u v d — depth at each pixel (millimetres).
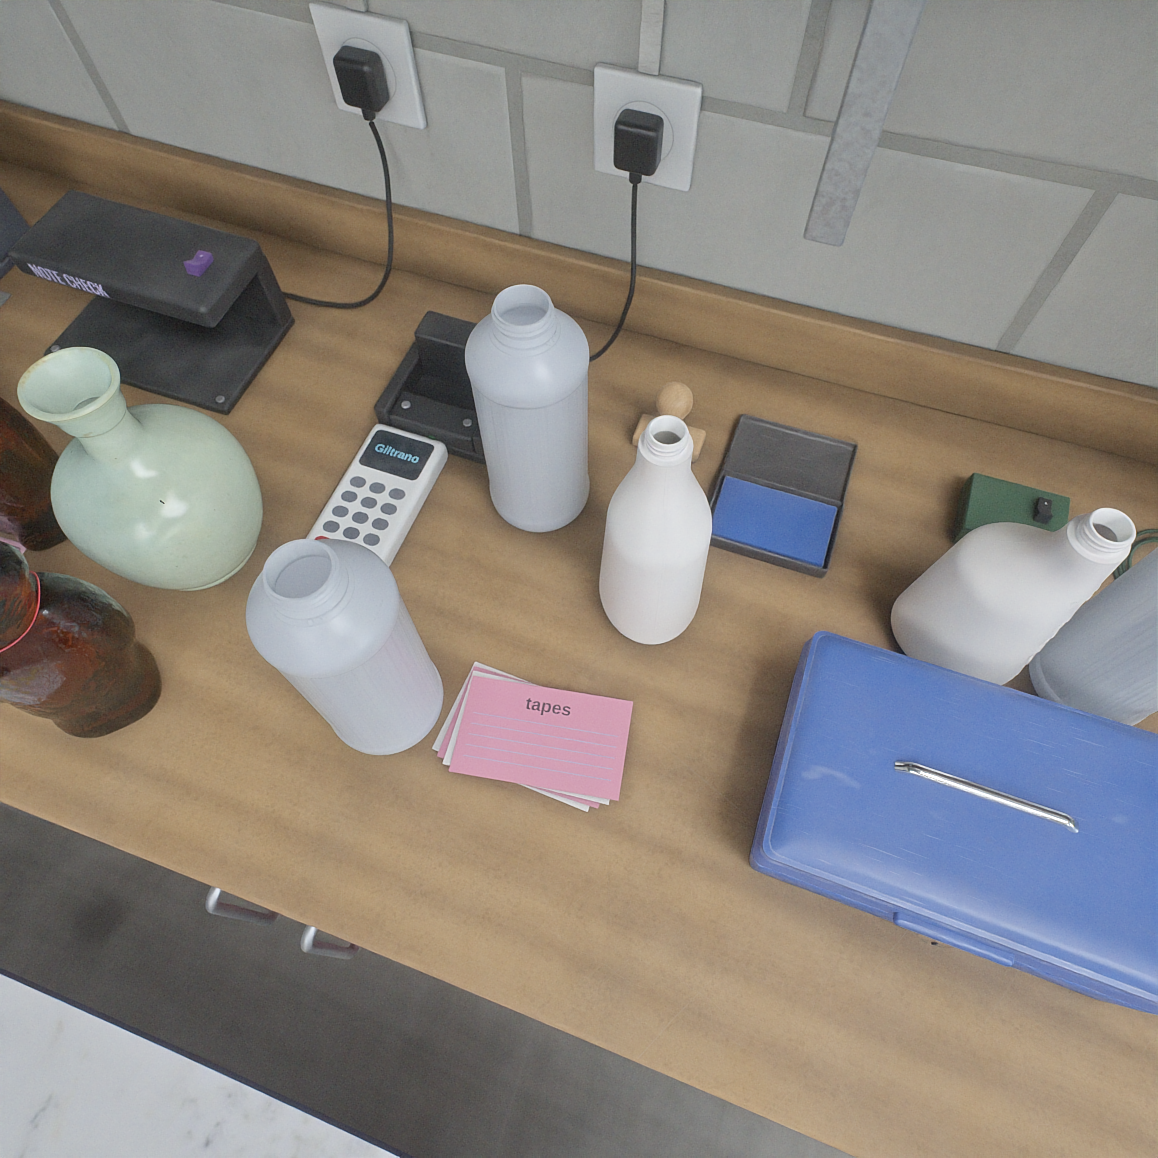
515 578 674
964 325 693
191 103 782
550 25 599
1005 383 704
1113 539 491
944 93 548
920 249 647
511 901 556
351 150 761
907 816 501
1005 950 481
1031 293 649
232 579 675
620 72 599
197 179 837
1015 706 535
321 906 555
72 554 686
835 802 505
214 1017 1317
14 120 860
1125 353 665
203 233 726
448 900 556
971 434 743
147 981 1342
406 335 803
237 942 1368
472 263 800
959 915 477
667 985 532
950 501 708
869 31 315
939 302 682
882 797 507
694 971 535
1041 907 477
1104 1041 518
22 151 898
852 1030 520
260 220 856
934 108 557
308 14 662
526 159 704
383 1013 1317
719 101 604
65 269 706
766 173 637
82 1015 696
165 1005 1326
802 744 524
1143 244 589
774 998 528
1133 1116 500
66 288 833
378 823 581
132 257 711
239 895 560
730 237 697
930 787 510
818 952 541
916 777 513
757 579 673
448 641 647
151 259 710
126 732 613
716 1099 1261
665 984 532
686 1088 1268
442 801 588
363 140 746
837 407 758
